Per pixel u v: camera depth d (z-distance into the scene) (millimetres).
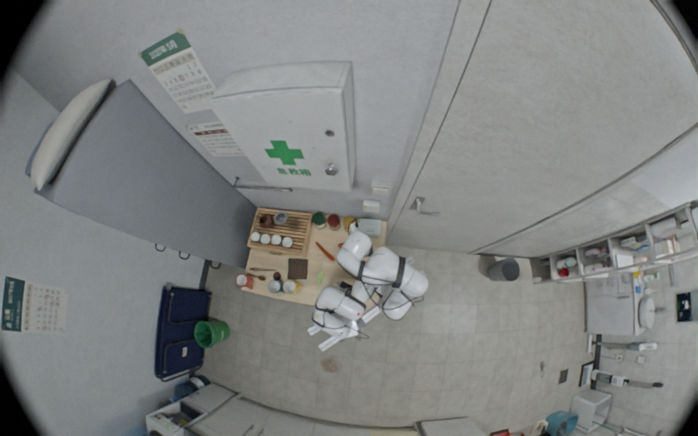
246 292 1792
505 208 885
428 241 1633
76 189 228
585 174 486
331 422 1345
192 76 366
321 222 1162
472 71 329
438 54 312
